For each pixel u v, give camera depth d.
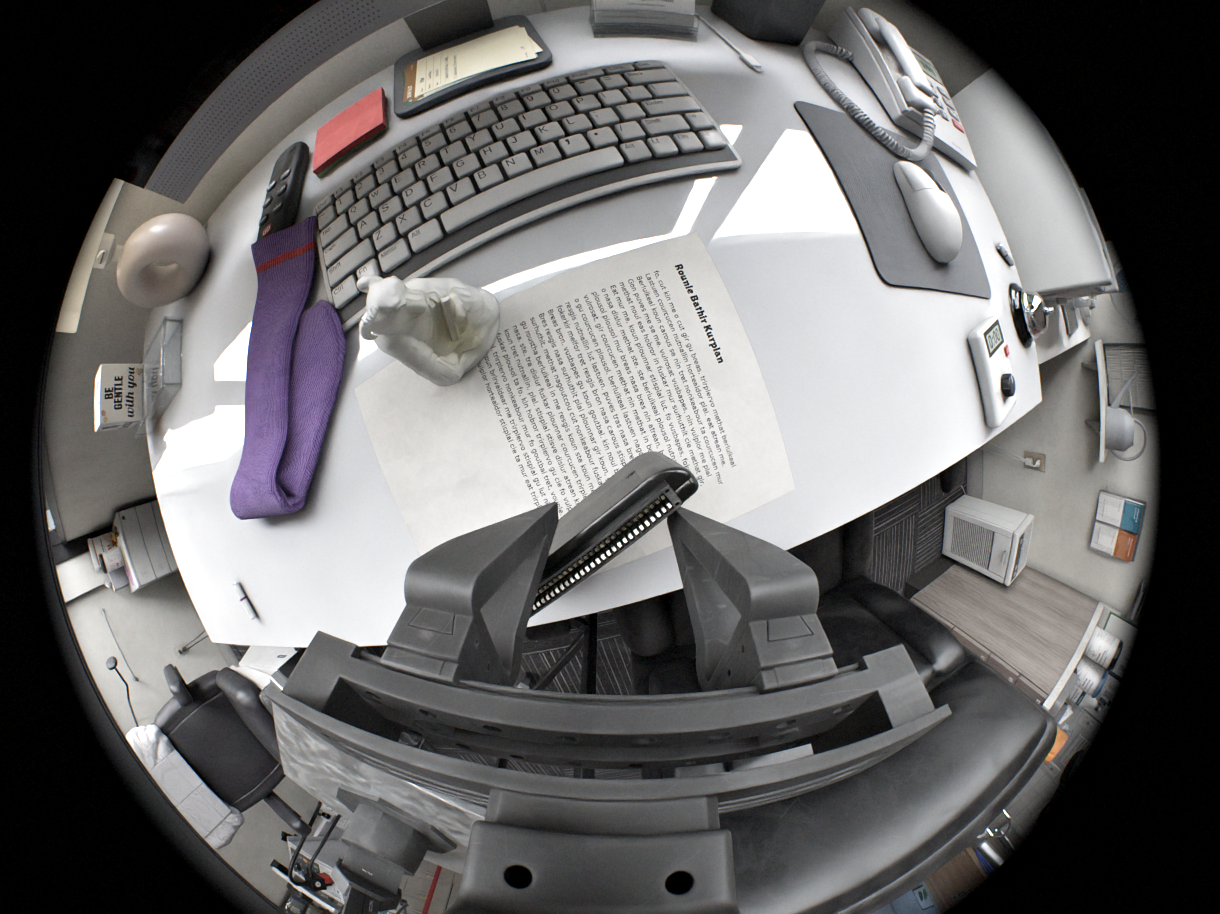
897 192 0.139
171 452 0.190
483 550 0.087
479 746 0.062
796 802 0.158
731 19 0.097
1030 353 0.152
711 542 0.094
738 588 0.073
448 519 0.192
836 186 0.147
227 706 0.573
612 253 0.166
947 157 0.115
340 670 0.053
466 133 0.134
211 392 0.179
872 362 0.171
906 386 0.172
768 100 0.133
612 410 0.180
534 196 0.152
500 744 0.063
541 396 0.180
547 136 0.138
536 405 0.180
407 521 0.193
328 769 0.248
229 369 0.175
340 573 0.202
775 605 0.066
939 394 0.171
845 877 0.067
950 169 0.120
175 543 0.213
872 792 0.126
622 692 1.081
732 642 0.074
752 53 0.118
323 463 0.188
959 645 0.205
